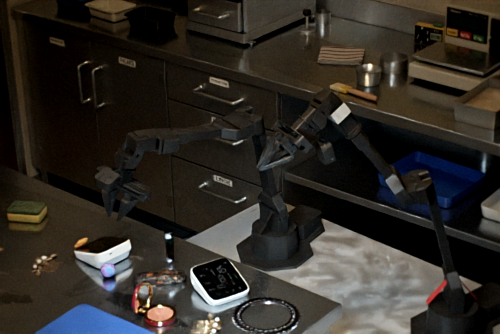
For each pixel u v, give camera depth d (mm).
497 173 4087
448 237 4366
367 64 3932
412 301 2949
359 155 4254
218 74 4115
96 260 2839
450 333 2746
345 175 4109
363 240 3240
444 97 3780
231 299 2702
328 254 3177
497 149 3449
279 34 4379
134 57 4406
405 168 4136
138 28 4492
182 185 4493
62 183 5299
